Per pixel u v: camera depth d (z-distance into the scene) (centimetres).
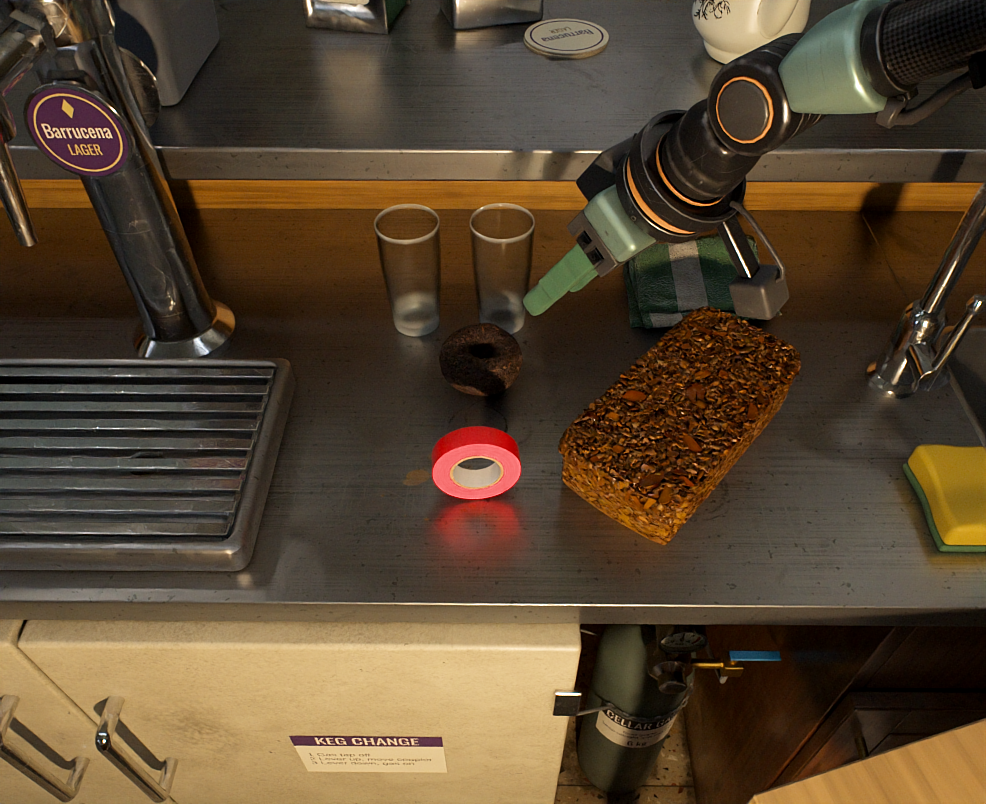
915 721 77.3
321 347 80.7
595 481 63.4
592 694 117.2
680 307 81.3
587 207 45.4
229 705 71.4
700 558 63.7
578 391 76.4
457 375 72.8
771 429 73.0
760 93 35.2
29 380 76.1
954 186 94.5
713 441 64.3
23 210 53.3
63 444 67.7
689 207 42.8
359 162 73.4
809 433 72.6
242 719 73.9
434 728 75.1
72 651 63.4
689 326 73.7
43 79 59.1
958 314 83.8
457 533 65.4
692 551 64.1
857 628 74.3
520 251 91.7
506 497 67.9
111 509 63.1
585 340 81.3
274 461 69.4
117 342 81.4
